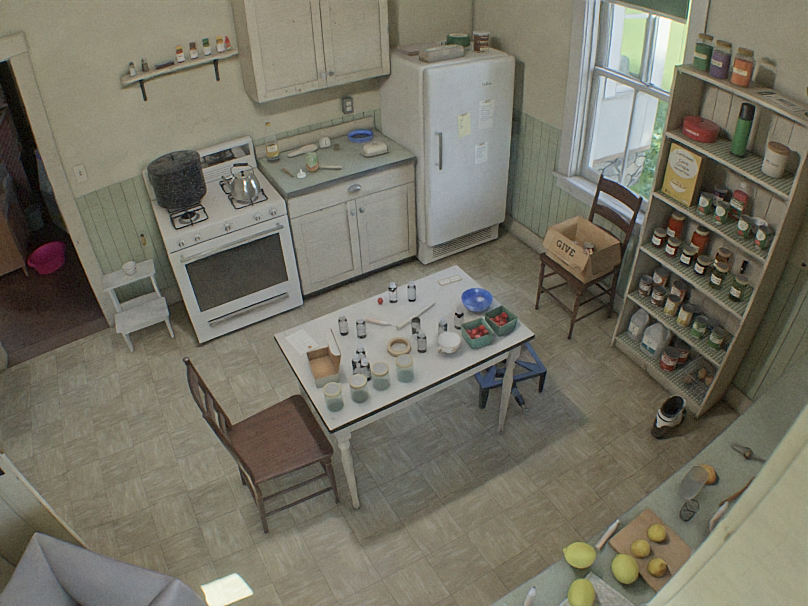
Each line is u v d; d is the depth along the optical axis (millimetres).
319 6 2939
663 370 3088
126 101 2939
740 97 2246
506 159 3832
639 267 3020
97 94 2814
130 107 2974
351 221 3607
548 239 3306
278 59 3011
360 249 3780
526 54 3506
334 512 2591
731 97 2292
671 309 2910
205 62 3069
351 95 3727
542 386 3114
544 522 2500
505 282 3957
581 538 2415
